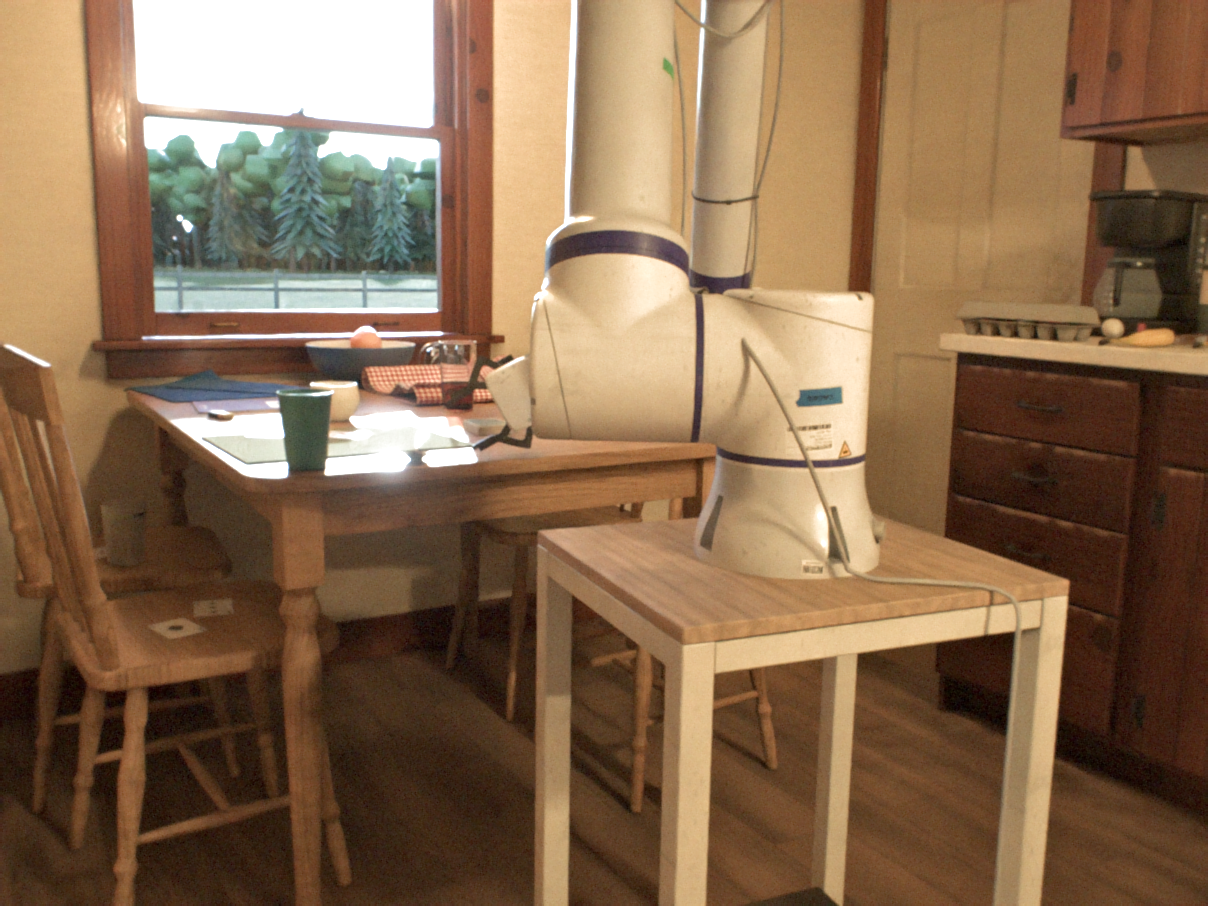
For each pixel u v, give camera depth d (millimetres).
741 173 1443
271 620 1860
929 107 3349
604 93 1183
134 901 1822
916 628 1052
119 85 2444
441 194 2936
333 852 1862
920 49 3364
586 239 1129
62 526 1612
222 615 1881
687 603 1018
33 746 2390
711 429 1128
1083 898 1886
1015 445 2392
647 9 1209
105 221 2470
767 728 2326
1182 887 1926
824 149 3521
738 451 1134
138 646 1723
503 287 3016
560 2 2976
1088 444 2238
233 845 2002
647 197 1163
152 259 2594
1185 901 1883
